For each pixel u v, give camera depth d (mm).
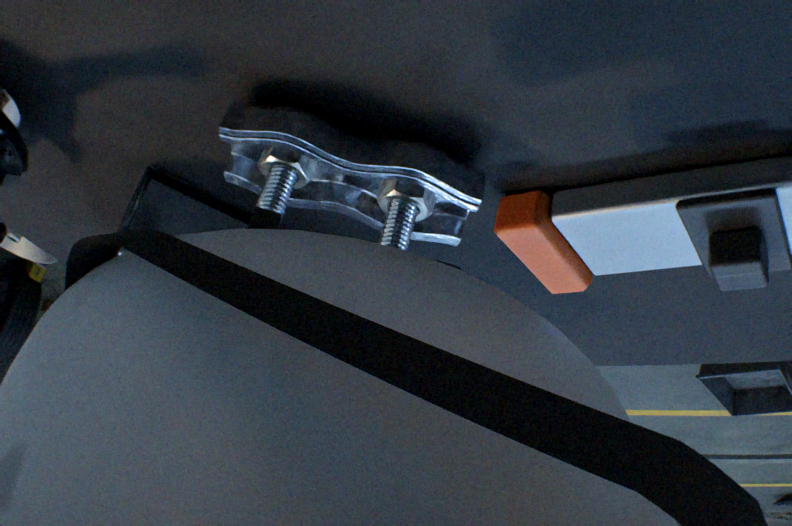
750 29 85
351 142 125
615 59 99
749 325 170
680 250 130
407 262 63
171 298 50
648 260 137
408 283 58
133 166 167
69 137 160
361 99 124
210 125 142
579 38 97
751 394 2863
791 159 104
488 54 106
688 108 104
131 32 117
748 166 109
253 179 137
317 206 140
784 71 89
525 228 133
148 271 55
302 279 54
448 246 169
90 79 134
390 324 52
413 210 130
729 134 107
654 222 124
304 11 105
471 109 120
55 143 164
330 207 139
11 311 3422
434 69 112
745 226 112
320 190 138
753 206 106
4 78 139
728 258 112
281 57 117
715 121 105
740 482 4801
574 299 180
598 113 112
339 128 125
